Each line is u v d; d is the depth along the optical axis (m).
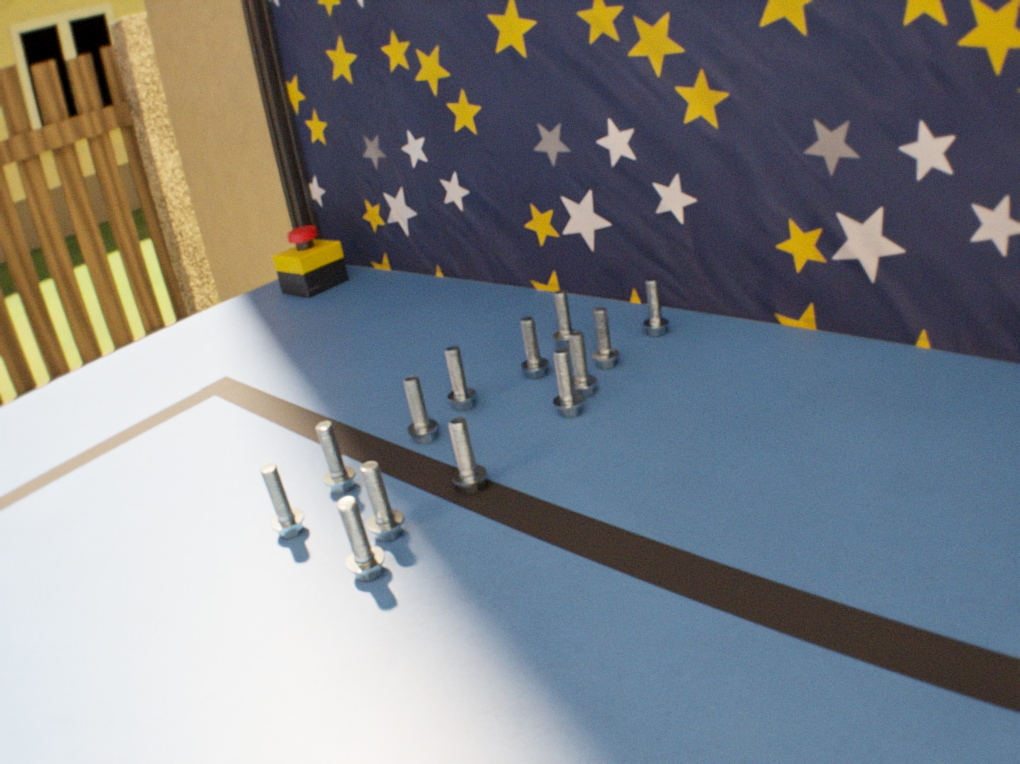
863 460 0.454
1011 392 0.488
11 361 1.911
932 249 0.536
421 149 0.868
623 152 0.691
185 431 0.652
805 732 0.287
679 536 0.422
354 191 0.985
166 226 2.154
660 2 0.599
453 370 0.593
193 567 0.462
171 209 2.108
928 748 0.263
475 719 0.326
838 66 0.526
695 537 0.419
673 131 0.647
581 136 0.714
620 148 0.691
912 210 0.535
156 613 0.422
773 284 0.646
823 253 0.602
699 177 0.650
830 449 0.472
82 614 0.427
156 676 0.372
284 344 0.813
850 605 0.347
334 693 0.351
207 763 0.315
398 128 0.878
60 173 1.935
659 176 0.677
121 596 0.441
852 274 0.592
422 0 0.768
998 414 0.467
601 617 0.375
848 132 0.544
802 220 0.602
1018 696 0.271
